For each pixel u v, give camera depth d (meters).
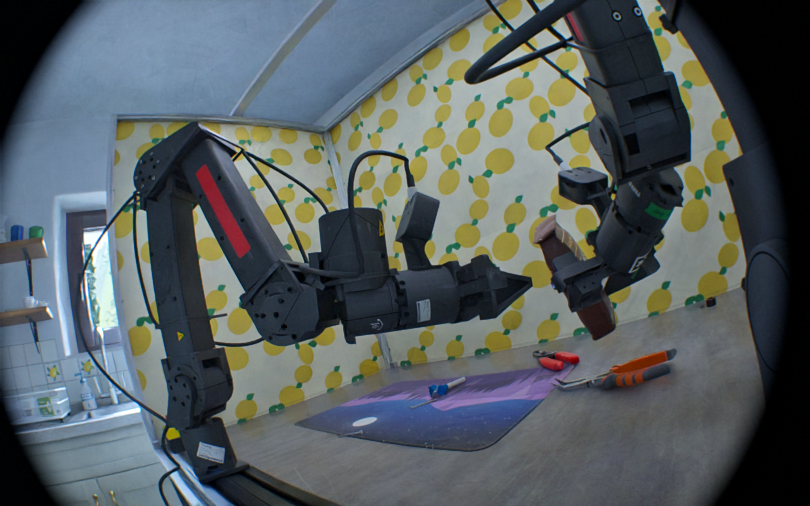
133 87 1.412
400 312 0.341
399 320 0.342
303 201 1.171
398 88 1.061
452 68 0.918
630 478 0.195
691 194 0.545
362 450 0.477
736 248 0.476
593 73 0.196
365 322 0.327
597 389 0.410
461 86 0.909
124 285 0.724
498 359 0.832
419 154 1.042
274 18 1.398
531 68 0.760
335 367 1.084
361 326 0.328
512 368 0.701
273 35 1.521
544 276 0.827
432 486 0.316
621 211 0.268
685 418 0.226
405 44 1.900
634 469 0.204
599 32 0.157
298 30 0.758
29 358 0.972
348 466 0.425
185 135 0.359
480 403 0.543
